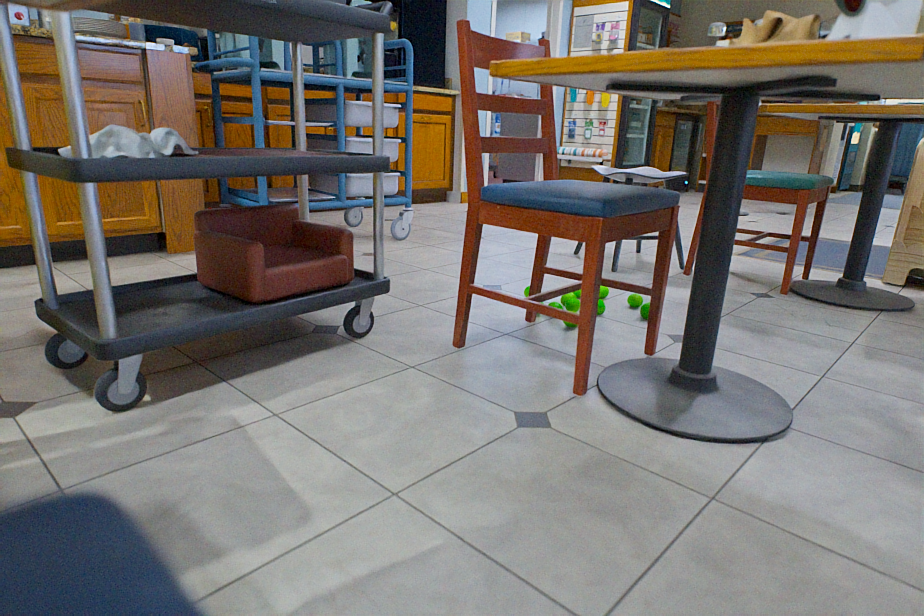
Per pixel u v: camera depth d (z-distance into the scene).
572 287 1.650
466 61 1.462
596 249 1.295
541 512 0.981
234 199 2.936
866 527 0.977
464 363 1.591
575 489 1.048
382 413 1.296
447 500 1.002
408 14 4.380
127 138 1.257
